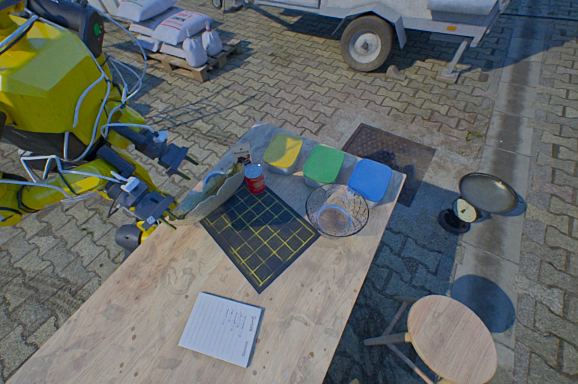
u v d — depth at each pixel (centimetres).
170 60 303.0
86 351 73.6
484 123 221.9
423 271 152.4
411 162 202.4
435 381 122.6
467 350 92.9
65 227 190.8
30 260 177.1
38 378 71.0
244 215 96.0
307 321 73.5
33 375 71.5
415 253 159.0
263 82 286.2
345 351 131.9
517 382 121.3
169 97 282.4
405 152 209.1
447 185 186.9
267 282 80.7
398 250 161.0
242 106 262.3
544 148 200.7
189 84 295.4
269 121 244.9
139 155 231.1
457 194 181.6
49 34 60.5
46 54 57.6
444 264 154.3
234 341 70.9
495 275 148.7
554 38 288.6
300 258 84.8
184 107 269.2
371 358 129.3
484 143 208.5
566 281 144.3
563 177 183.4
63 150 69.1
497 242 159.8
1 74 50.9
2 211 63.4
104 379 69.4
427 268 153.4
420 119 230.4
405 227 169.8
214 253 88.2
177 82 299.7
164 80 304.0
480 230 165.1
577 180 181.2
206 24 280.6
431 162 200.7
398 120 232.2
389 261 157.4
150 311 78.5
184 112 264.3
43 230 191.0
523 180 184.6
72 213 198.0
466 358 91.5
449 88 253.5
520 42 291.0
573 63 260.0
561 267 148.7
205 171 213.5
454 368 90.0
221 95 276.9
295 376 66.2
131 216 192.3
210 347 70.5
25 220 197.8
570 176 183.5
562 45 279.8
